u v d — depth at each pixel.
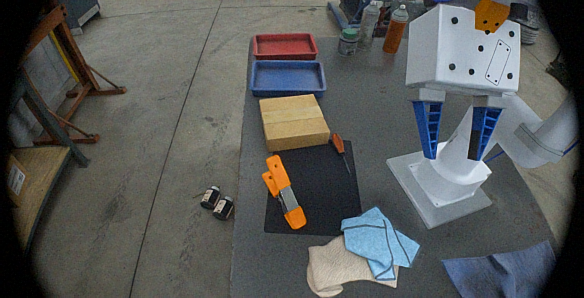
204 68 2.489
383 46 1.049
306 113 0.707
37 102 1.229
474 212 0.570
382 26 2.945
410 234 0.535
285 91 0.816
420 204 0.568
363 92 0.863
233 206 1.478
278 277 0.474
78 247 1.292
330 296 0.452
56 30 1.702
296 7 3.627
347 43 0.971
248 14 3.418
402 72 0.957
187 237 1.376
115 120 1.979
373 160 0.668
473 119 0.252
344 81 0.903
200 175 1.651
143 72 2.442
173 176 1.639
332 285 0.453
